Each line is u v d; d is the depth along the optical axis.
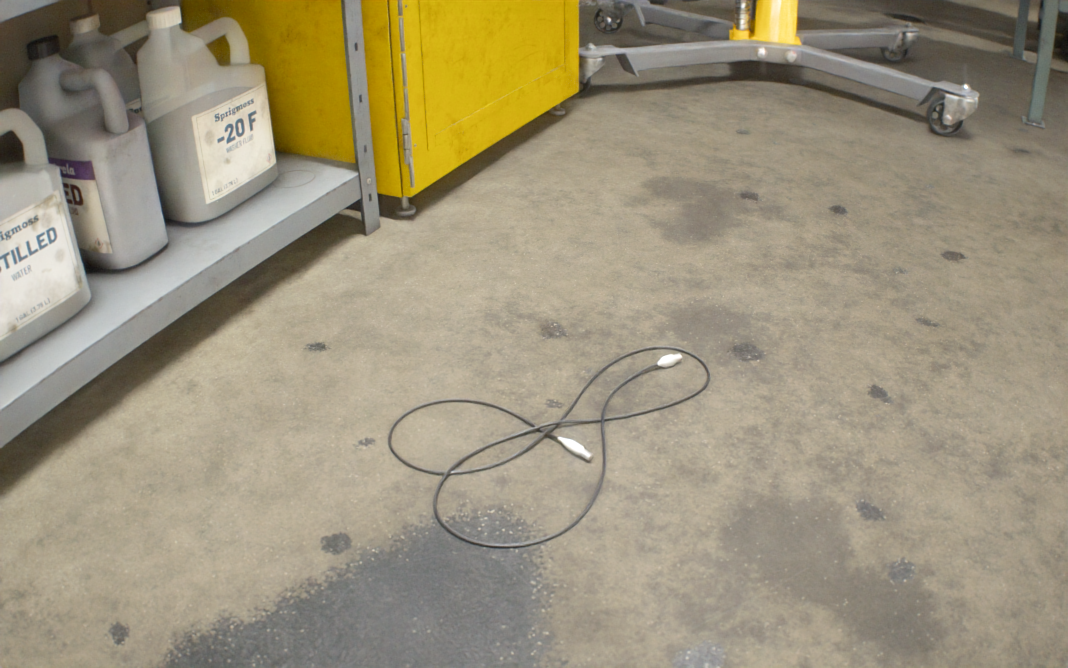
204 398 0.931
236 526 0.763
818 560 0.714
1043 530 0.716
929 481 0.789
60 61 0.920
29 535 0.738
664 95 1.824
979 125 1.736
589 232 1.256
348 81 1.174
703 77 1.952
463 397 0.929
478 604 0.689
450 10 1.225
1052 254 1.202
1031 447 0.820
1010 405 0.884
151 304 0.916
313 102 1.263
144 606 0.675
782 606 0.674
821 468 0.816
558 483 0.813
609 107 1.750
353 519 0.774
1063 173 1.511
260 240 1.059
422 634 0.662
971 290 1.105
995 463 0.804
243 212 1.111
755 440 0.856
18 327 0.818
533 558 0.732
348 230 1.281
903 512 0.756
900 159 1.525
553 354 0.994
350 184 1.197
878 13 2.794
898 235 1.248
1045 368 0.942
